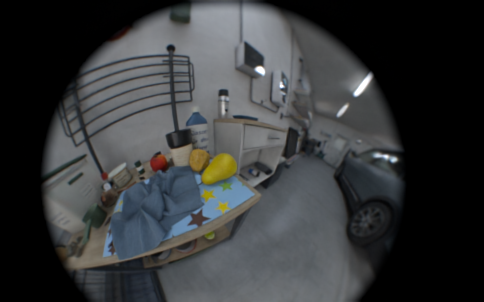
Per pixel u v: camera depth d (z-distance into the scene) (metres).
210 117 0.433
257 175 0.760
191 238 0.116
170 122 0.326
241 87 0.359
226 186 0.202
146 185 0.165
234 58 0.173
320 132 2.311
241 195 0.181
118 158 0.220
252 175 0.805
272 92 0.442
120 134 0.175
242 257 0.475
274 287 0.215
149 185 0.166
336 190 0.900
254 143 0.396
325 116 1.573
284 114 0.777
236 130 0.334
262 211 0.822
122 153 0.228
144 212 0.097
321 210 0.661
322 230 0.450
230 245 0.568
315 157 2.863
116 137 0.165
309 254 0.327
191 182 0.210
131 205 0.112
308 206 0.770
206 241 0.432
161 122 0.296
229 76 0.273
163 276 0.265
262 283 0.268
